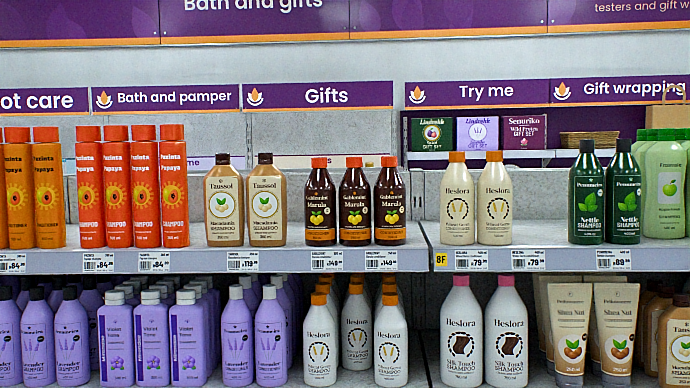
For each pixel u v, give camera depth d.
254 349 1.311
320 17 3.867
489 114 3.855
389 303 1.209
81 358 1.252
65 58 4.008
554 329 1.191
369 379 1.251
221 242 1.204
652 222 1.220
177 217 1.203
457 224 1.172
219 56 3.946
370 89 3.625
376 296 1.443
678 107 3.591
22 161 1.218
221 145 3.911
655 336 1.233
